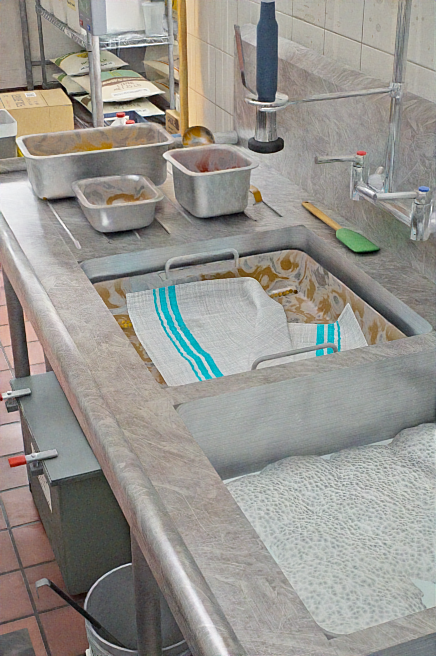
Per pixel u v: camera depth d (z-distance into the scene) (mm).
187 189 1901
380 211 1780
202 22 2570
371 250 1760
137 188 1959
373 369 1423
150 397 1333
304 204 1961
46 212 1964
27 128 5075
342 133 1862
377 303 1669
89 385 1304
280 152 2146
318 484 1367
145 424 1273
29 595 2234
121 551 2192
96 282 1780
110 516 2135
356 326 1710
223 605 980
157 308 1815
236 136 2357
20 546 2382
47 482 2190
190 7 2634
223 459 1392
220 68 2510
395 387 1456
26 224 1907
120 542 2179
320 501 1344
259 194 1958
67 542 2123
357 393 1432
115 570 1964
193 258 1835
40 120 5076
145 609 1471
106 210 1815
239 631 948
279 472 1390
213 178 1865
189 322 1795
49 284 1660
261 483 1366
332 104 1878
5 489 2586
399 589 1183
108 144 2141
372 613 1145
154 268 1813
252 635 943
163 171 2065
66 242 1824
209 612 929
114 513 2136
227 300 1854
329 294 1796
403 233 1718
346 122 1839
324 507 1331
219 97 2554
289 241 1898
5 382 3077
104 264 1770
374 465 1404
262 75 1447
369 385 1434
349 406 1438
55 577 2284
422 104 1631
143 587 1449
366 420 1464
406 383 1460
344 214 1915
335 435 1454
